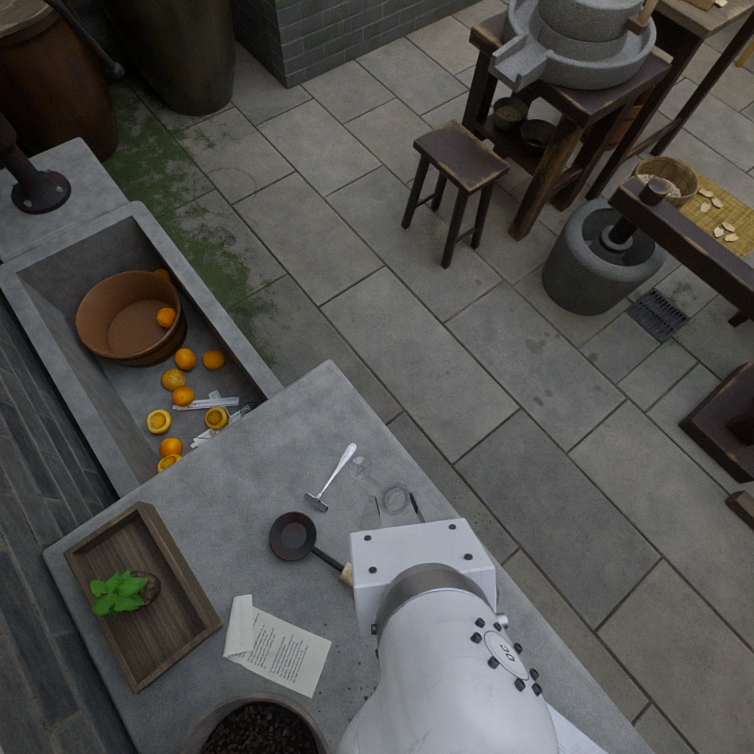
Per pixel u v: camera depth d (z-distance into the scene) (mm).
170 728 572
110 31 2010
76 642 612
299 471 705
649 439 1573
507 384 1633
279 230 1865
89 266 1343
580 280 1590
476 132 1753
